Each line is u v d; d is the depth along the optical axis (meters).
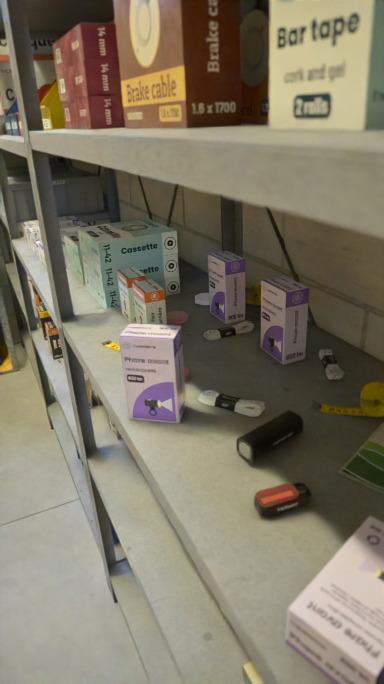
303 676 0.357
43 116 0.998
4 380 2.671
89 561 1.549
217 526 0.497
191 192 1.328
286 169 0.208
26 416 2.335
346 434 0.627
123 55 0.577
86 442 1.192
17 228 1.866
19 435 2.195
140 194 1.711
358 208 0.175
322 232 0.870
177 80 0.468
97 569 1.520
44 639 1.312
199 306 1.065
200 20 0.442
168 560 0.895
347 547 0.411
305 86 0.320
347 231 0.811
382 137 0.216
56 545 1.613
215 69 0.465
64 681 1.207
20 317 3.003
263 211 1.028
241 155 0.238
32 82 0.851
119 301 1.116
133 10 0.521
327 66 0.298
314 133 0.273
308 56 0.311
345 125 0.297
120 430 0.692
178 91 0.472
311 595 0.371
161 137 0.323
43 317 1.901
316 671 0.360
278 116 0.353
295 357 0.810
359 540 0.417
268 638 0.386
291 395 0.719
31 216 1.917
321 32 0.295
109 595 1.433
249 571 0.446
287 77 0.334
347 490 0.535
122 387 0.762
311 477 0.557
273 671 0.362
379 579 0.381
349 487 0.539
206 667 0.713
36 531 1.672
